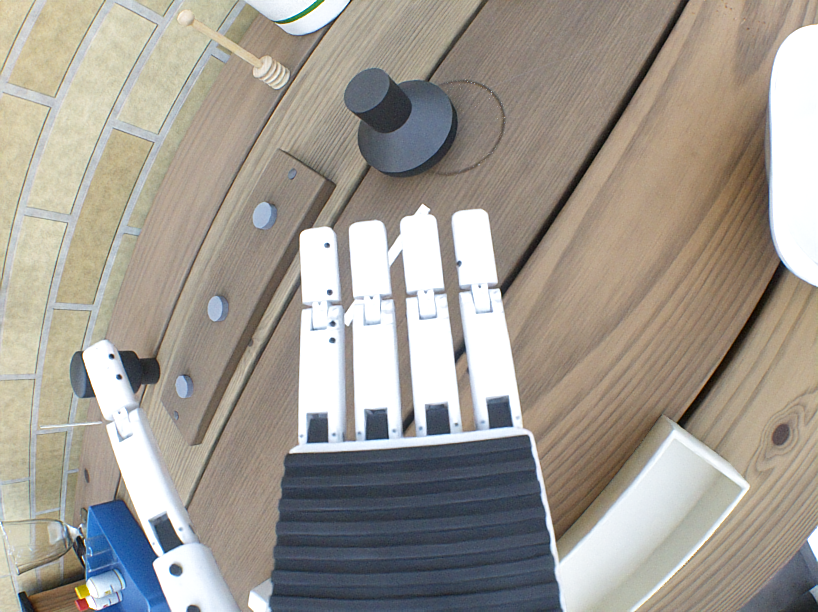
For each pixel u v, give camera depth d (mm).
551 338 206
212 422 316
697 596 158
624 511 181
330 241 155
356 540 96
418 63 247
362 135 222
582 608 183
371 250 152
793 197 139
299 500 104
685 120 176
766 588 509
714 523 135
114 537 343
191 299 333
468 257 150
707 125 171
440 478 106
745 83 159
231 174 319
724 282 168
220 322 294
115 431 119
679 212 179
